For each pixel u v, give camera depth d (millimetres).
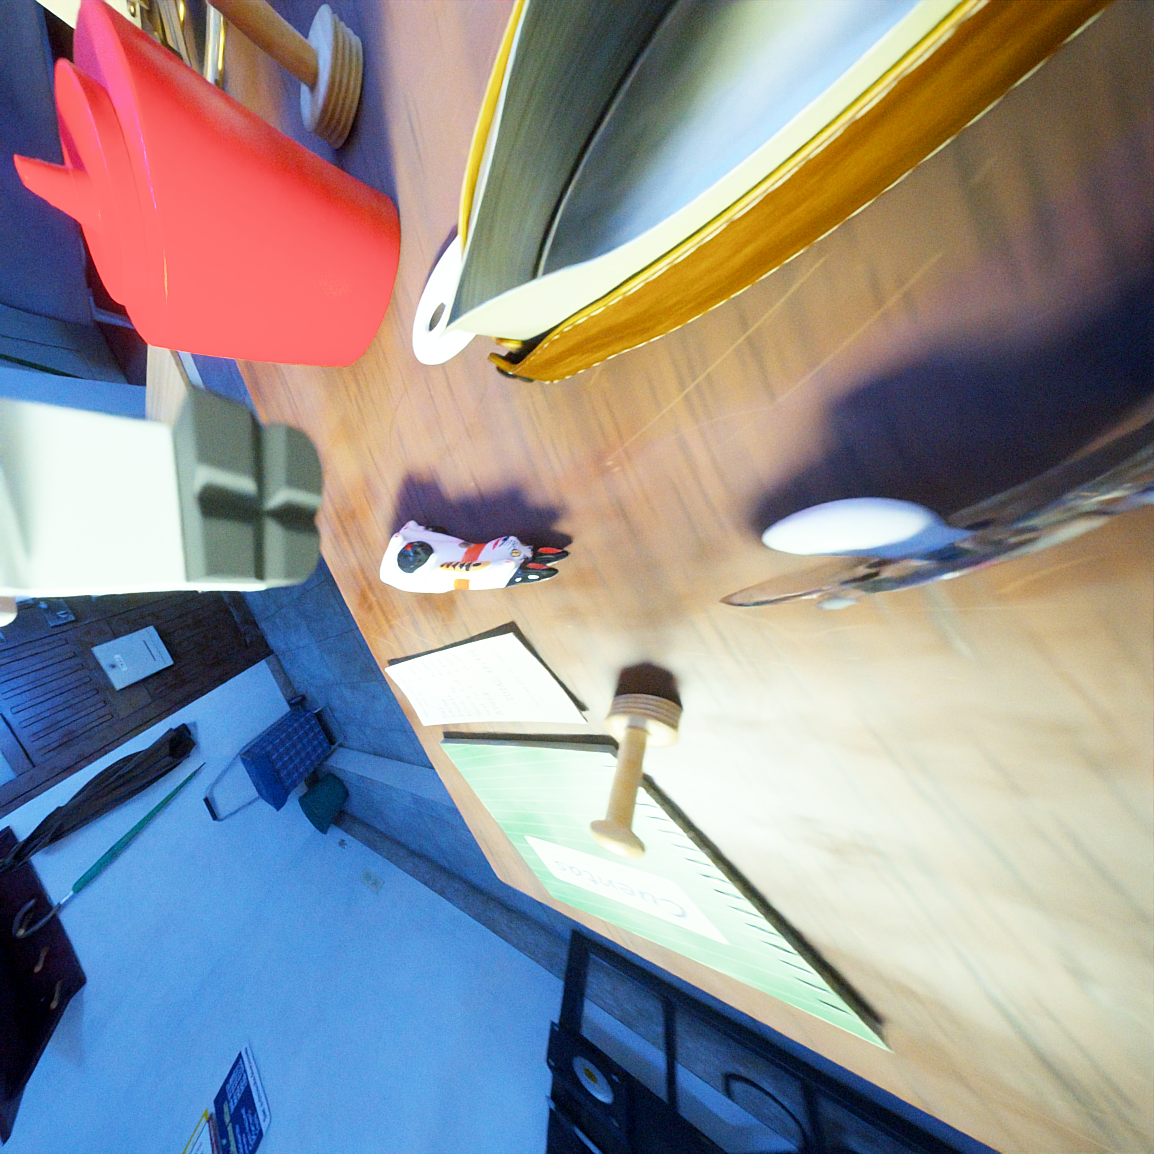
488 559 172
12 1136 1190
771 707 156
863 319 116
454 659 243
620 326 107
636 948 255
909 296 112
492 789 267
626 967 896
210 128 115
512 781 250
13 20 974
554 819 241
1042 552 116
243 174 123
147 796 1504
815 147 72
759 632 148
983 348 110
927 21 65
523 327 102
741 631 150
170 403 590
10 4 962
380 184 178
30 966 1233
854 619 135
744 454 133
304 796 1700
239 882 1645
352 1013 1124
